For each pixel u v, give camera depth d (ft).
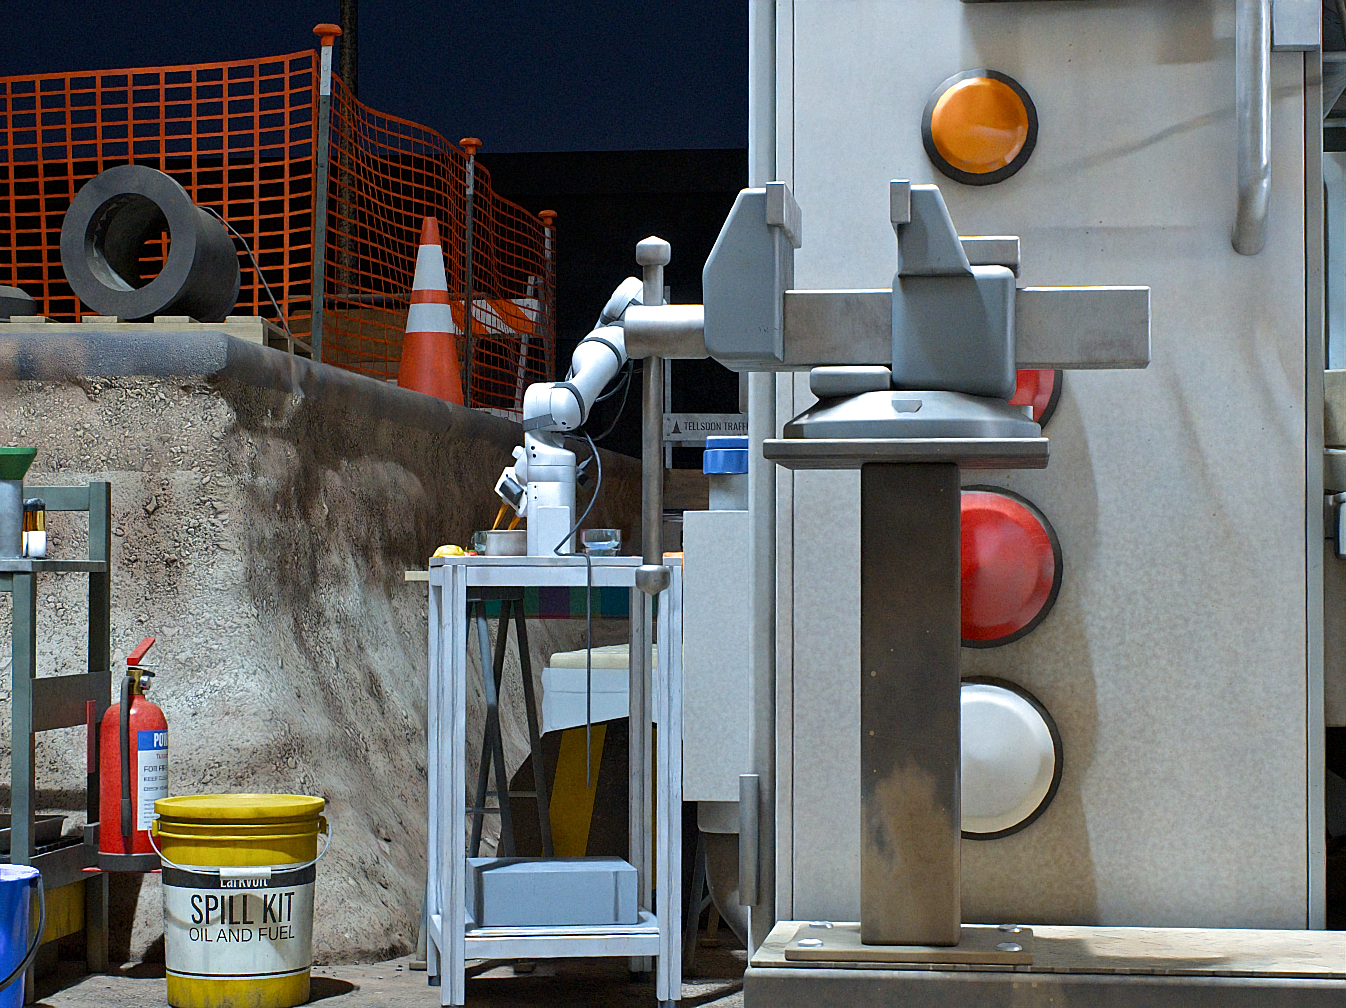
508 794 18.013
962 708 6.057
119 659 19.703
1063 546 6.094
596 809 19.524
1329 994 5.289
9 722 19.441
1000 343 5.407
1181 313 6.074
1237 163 5.901
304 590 21.511
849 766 6.142
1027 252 6.122
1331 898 9.191
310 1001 16.714
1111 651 6.074
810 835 6.149
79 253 23.263
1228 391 6.056
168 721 19.400
